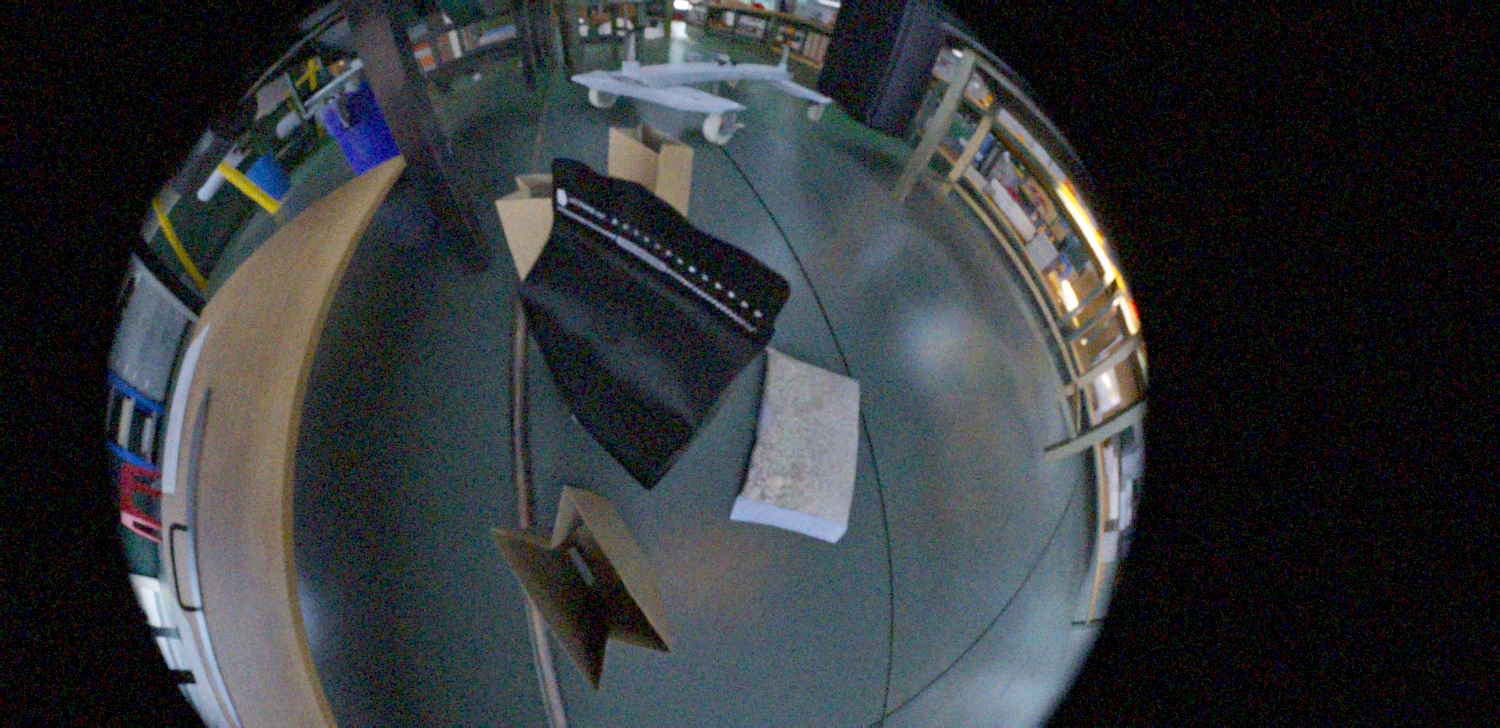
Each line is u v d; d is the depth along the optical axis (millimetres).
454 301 505
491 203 600
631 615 175
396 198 657
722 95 918
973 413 435
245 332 185
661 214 115
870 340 481
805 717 283
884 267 552
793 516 380
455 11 123
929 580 338
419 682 302
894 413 435
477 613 348
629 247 145
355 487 397
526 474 374
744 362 143
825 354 469
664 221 117
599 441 417
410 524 384
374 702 272
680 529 388
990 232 806
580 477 409
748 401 442
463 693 304
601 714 303
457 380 454
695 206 582
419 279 529
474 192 623
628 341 167
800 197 620
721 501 398
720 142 685
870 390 449
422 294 514
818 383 418
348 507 386
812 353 469
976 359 481
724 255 108
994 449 406
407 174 290
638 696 314
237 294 219
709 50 1620
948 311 525
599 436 382
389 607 340
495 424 432
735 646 335
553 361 277
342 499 390
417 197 643
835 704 284
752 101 916
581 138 706
